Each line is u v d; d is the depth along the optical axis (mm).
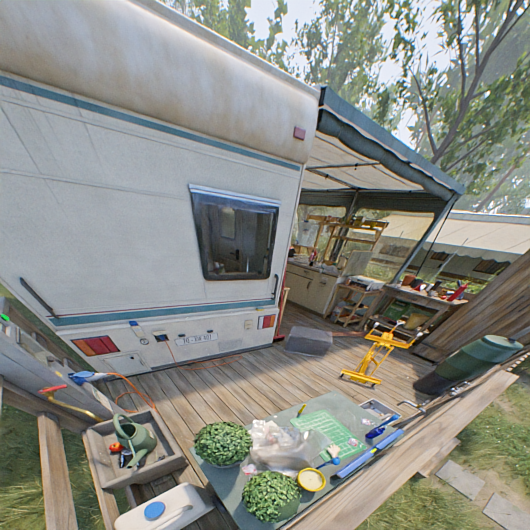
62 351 1432
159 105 829
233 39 12758
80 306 1309
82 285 1225
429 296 2394
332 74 12157
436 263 5363
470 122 5700
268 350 2574
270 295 2011
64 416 891
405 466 537
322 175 2402
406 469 530
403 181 2073
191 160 1020
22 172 825
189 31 747
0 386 634
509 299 1928
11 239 953
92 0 626
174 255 1328
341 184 2630
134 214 1081
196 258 1406
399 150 1432
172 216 1162
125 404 1649
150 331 1643
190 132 947
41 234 984
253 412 1726
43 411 810
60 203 935
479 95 6704
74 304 1285
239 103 914
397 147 1410
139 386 1827
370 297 3337
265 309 2098
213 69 817
